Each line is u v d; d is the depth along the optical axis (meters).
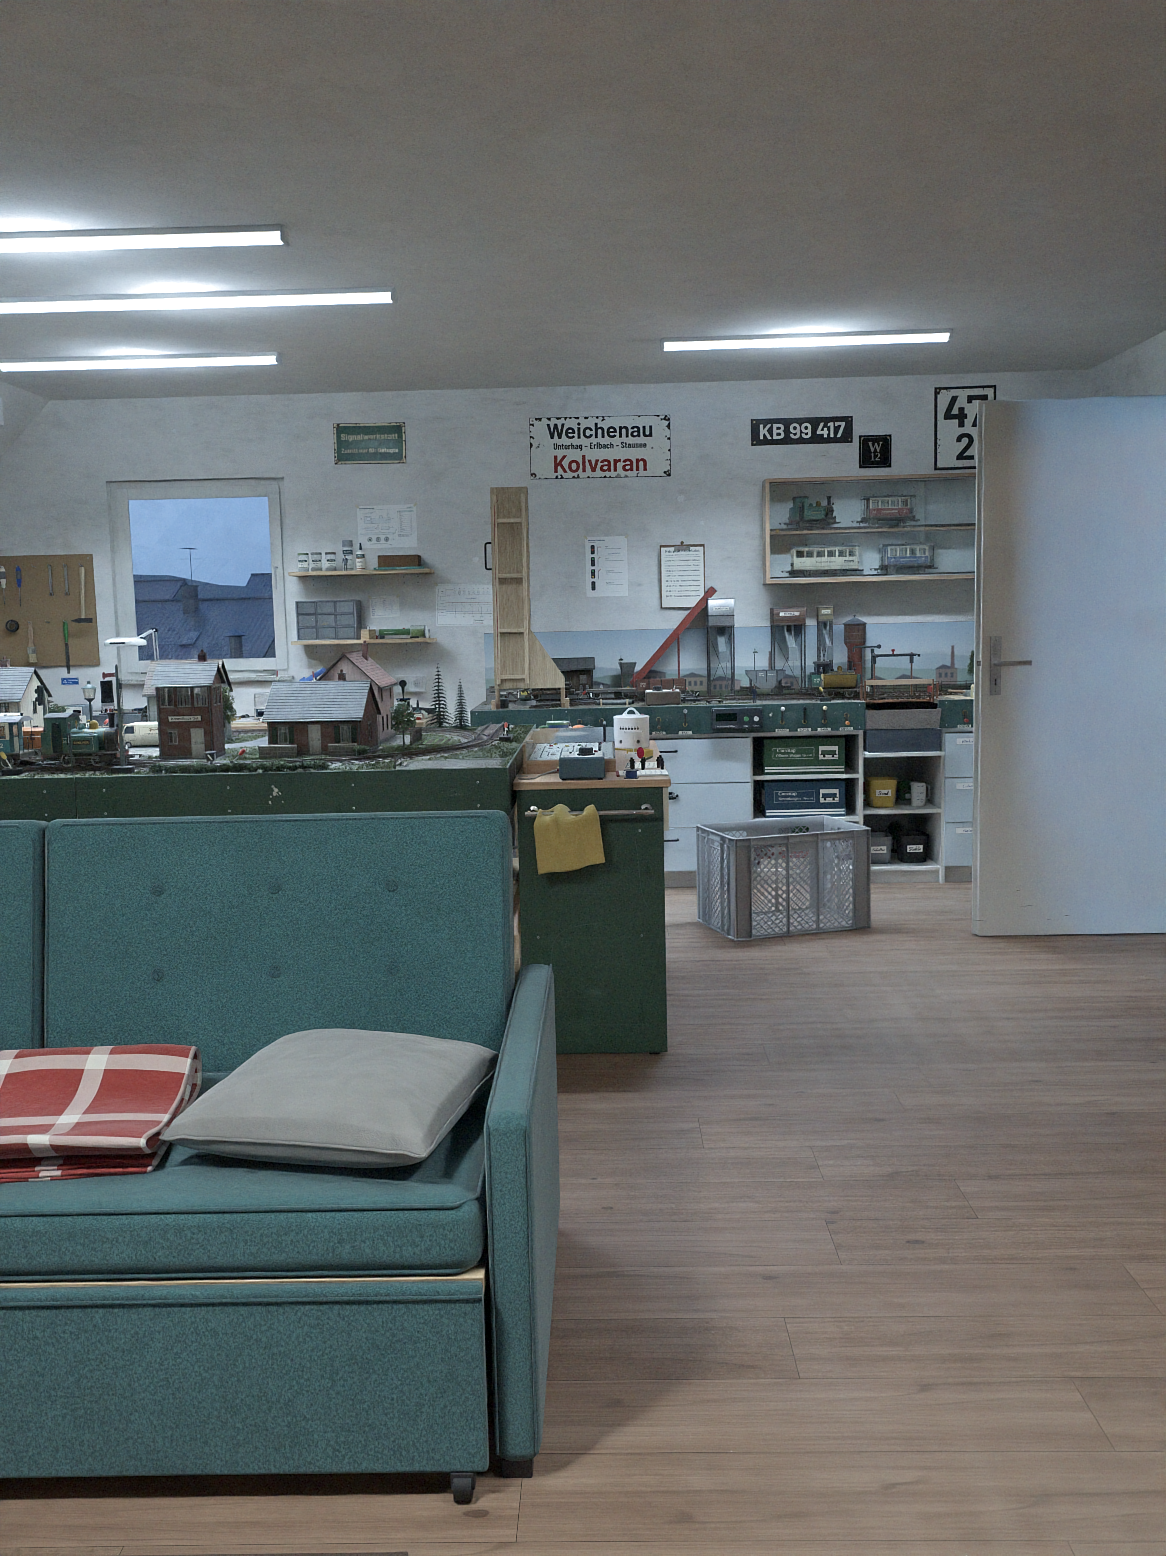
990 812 5.048
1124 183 3.671
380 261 4.249
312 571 6.602
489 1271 1.927
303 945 2.534
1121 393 6.131
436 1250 1.888
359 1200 1.903
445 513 6.681
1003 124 3.197
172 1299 1.885
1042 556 4.935
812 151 3.343
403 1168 1.999
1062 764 5.021
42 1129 2.079
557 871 3.694
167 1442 1.910
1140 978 4.497
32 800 3.689
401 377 6.253
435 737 4.694
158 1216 1.898
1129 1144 3.119
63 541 6.744
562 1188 2.949
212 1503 1.926
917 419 6.572
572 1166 3.065
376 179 3.469
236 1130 1.981
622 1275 2.554
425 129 3.127
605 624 6.724
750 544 6.661
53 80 2.809
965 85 2.954
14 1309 1.892
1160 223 4.066
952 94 3.002
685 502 6.645
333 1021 2.524
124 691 6.824
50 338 5.260
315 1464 1.908
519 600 6.056
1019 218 3.967
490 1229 1.901
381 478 6.669
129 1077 2.242
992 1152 3.089
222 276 4.388
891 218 3.929
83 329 5.115
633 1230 2.739
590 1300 2.464
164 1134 2.001
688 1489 1.928
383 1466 1.906
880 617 6.687
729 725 6.024
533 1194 1.911
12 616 6.780
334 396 6.629
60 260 4.161
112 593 6.768
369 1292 1.877
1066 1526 1.836
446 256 4.209
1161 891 5.067
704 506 6.645
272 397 6.637
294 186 3.509
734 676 6.593
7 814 3.695
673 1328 2.361
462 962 2.524
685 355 5.896
